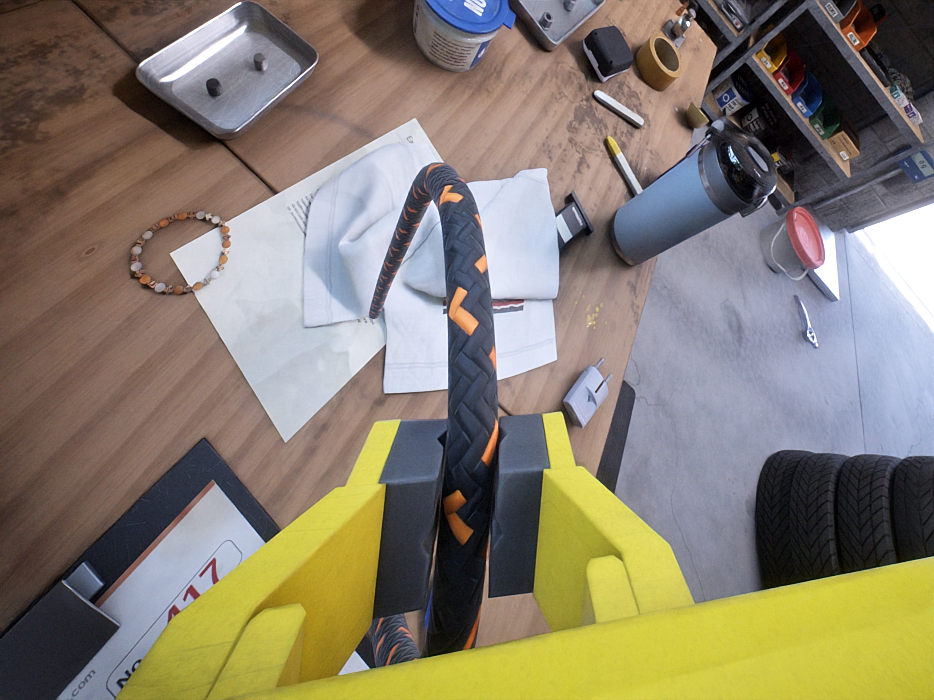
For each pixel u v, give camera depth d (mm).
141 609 238
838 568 1260
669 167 731
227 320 312
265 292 332
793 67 2359
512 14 522
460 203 94
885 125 2443
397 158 418
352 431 329
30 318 259
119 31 346
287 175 375
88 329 271
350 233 362
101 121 316
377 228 370
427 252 395
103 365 269
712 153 425
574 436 433
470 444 68
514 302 450
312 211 370
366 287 356
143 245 302
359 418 335
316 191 383
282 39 416
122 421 264
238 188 350
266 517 282
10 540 225
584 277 524
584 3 781
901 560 1162
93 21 340
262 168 366
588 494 61
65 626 217
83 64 324
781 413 1909
